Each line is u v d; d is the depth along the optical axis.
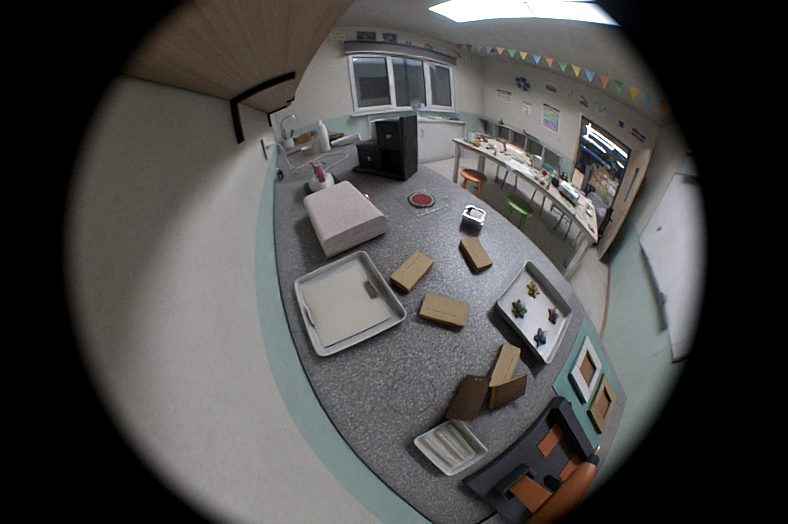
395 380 0.225
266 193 0.545
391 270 0.368
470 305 0.299
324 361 0.250
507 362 0.197
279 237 0.468
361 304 0.316
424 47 1.383
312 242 0.441
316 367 0.242
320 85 1.545
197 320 0.072
